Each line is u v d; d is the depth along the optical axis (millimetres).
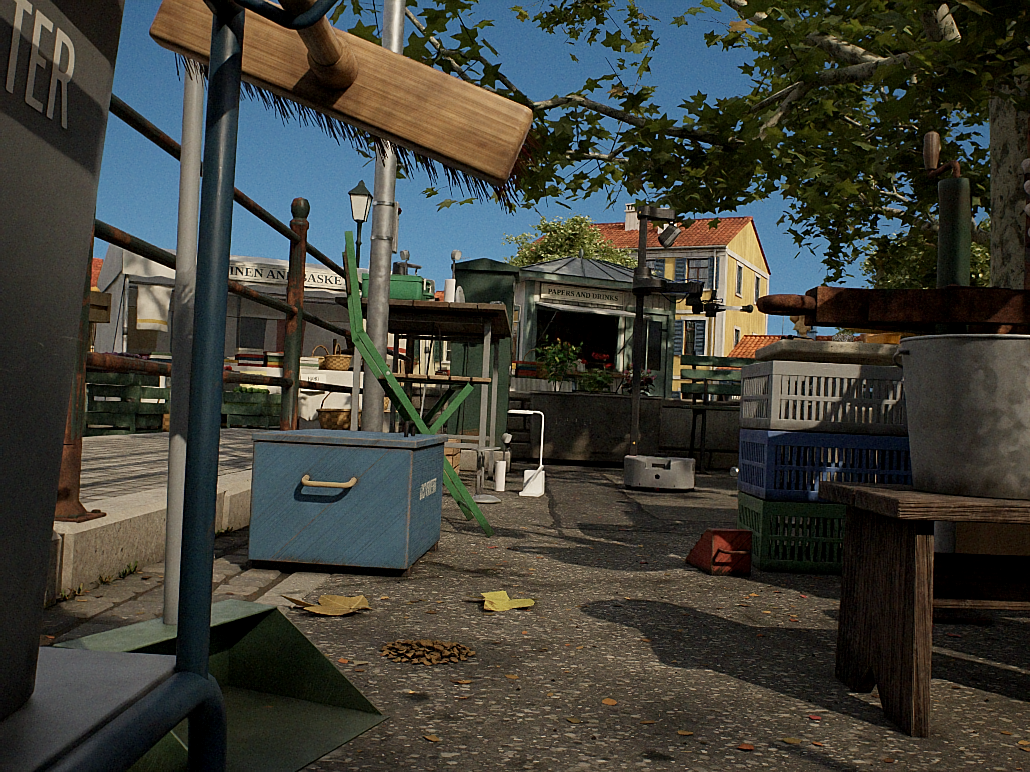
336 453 2012
